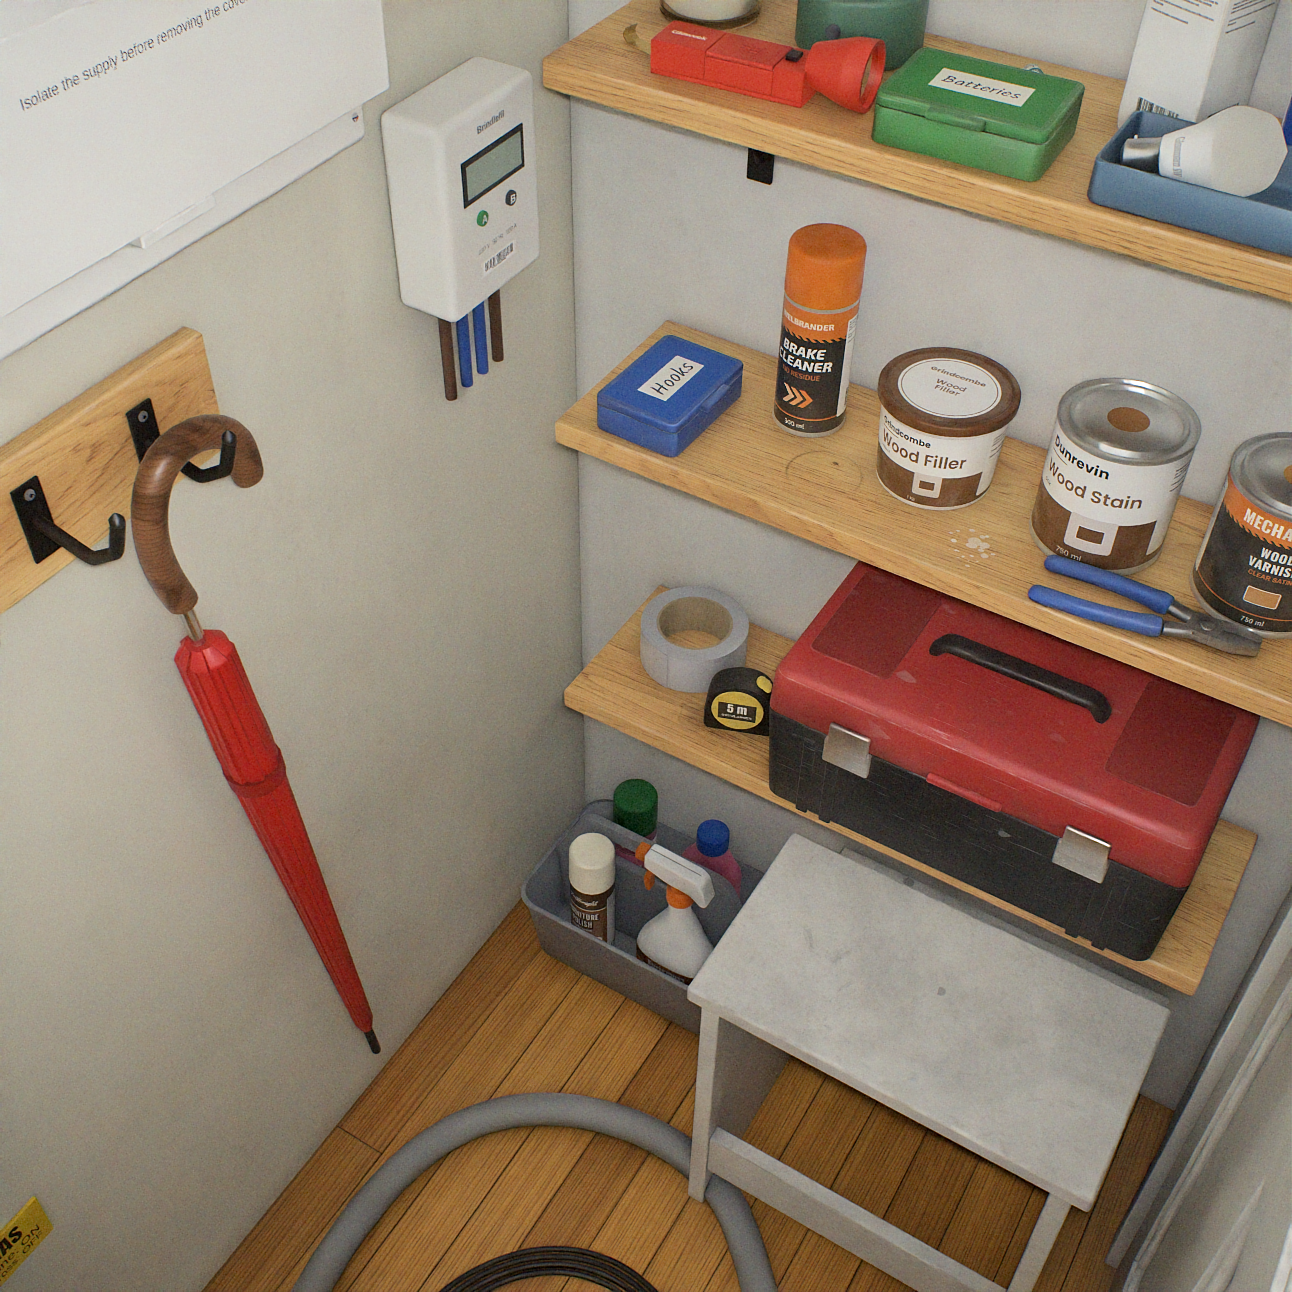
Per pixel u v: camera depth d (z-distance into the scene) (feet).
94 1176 4.526
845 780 4.673
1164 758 4.281
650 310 4.875
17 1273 4.372
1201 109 3.275
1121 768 4.253
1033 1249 4.592
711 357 4.494
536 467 5.242
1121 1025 4.648
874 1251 5.164
